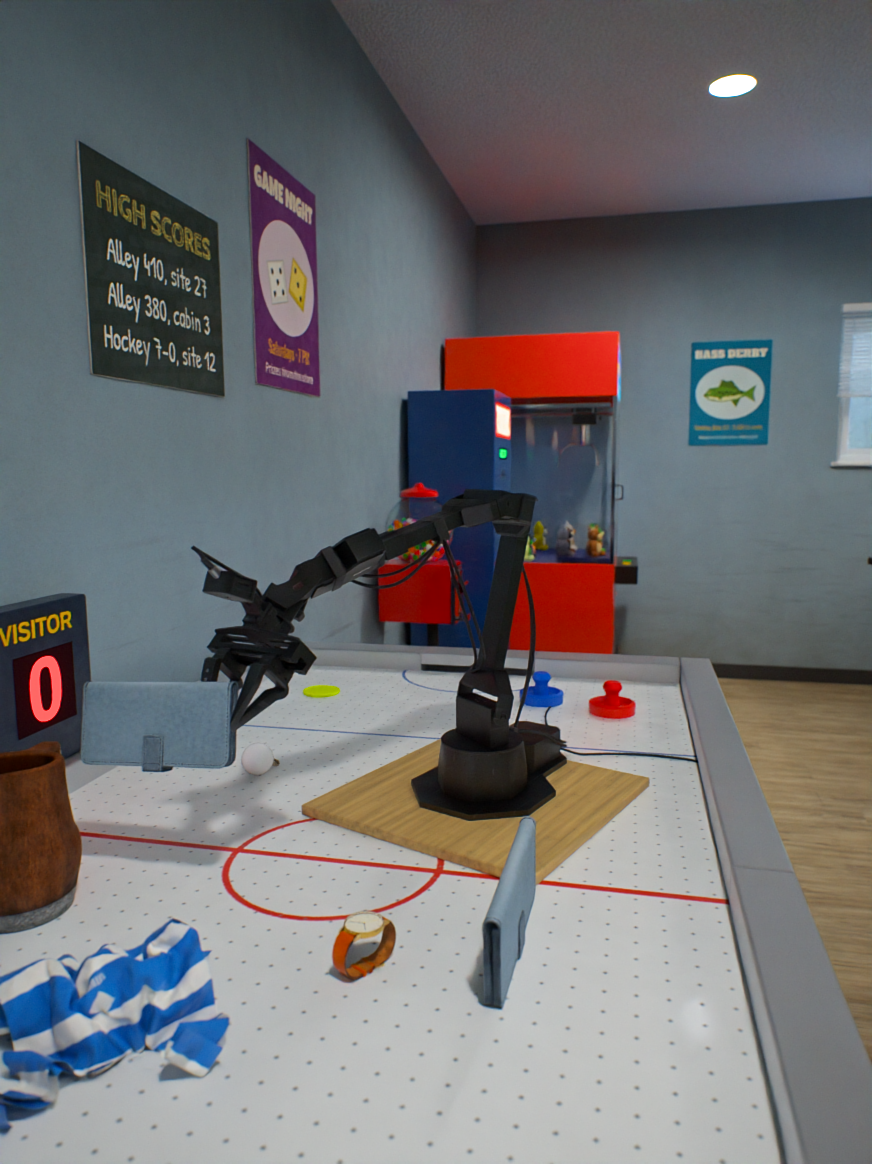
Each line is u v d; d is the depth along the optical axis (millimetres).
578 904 944
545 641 4187
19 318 1312
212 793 1274
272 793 1273
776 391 4737
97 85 1486
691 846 1087
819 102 3333
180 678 1809
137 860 1057
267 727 1598
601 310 4893
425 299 3830
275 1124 630
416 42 2844
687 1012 756
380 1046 714
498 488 3528
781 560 4848
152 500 1687
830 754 3669
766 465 4799
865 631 4795
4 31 1267
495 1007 765
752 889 887
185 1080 676
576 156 3896
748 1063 691
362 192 2923
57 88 1385
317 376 2537
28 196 1325
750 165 4026
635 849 1079
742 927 837
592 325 4915
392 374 3337
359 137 2879
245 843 1103
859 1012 1937
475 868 1024
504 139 3689
